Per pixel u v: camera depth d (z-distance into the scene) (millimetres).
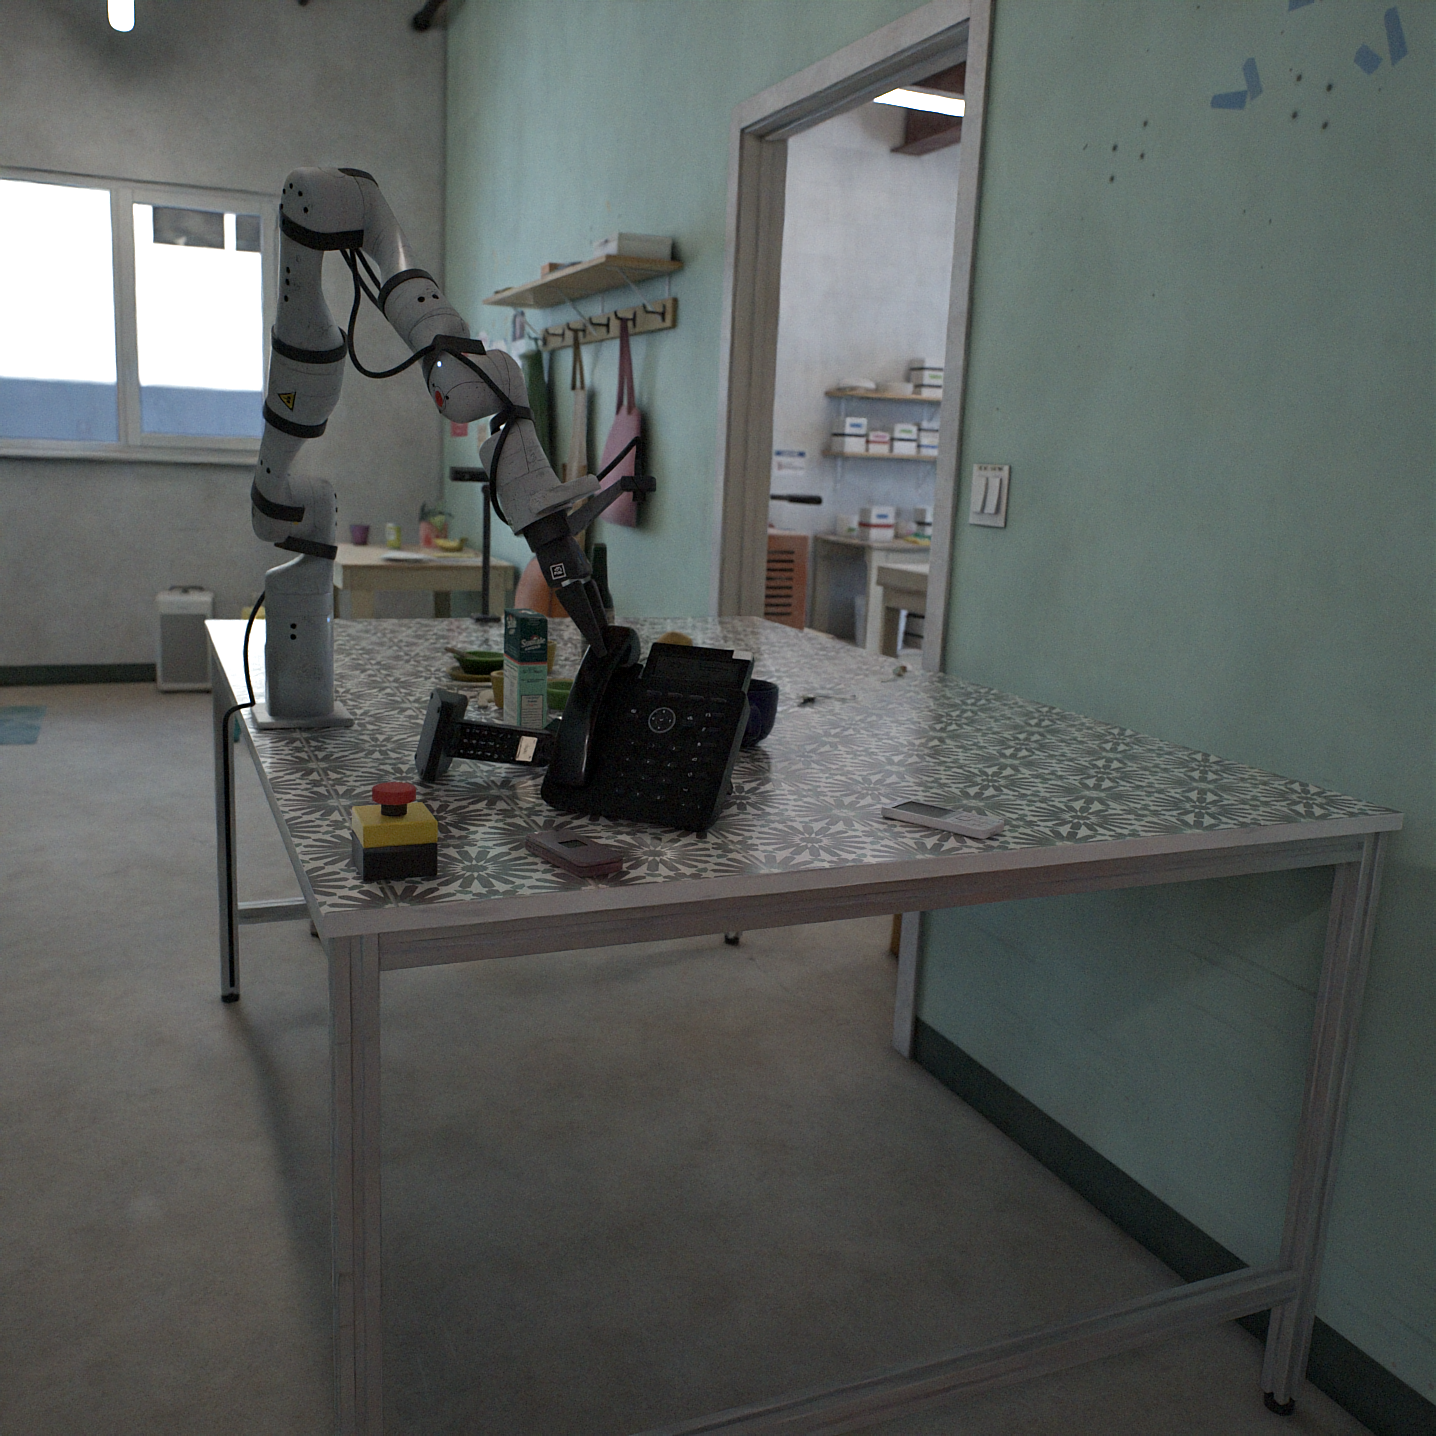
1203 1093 2045
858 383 7601
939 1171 2386
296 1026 2852
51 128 6008
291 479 1798
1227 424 1953
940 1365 1552
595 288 4438
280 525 1782
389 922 1144
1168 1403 1811
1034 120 2343
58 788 4627
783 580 4506
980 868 1389
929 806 1524
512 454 1484
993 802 1597
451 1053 2761
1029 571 2404
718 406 3633
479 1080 2649
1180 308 2032
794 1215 2227
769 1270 2072
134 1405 1718
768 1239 2155
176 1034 2786
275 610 1815
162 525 6518
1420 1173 1693
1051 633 2352
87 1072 2603
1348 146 1739
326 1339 1864
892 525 7480
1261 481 1898
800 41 3144
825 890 1328
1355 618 1758
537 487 1486
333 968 1143
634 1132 2475
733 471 3615
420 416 6903
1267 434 1884
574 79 4738
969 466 2566
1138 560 2139
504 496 1496
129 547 6478
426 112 6625
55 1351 1811
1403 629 1690
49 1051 2682
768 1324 1942
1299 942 1863
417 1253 2073
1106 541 2209
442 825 1396
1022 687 2435
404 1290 1981
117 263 6241
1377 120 1697
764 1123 2531
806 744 1872
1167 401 2066
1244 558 1932
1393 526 1699
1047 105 2308
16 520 6262
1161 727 2104
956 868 1376
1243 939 1959
